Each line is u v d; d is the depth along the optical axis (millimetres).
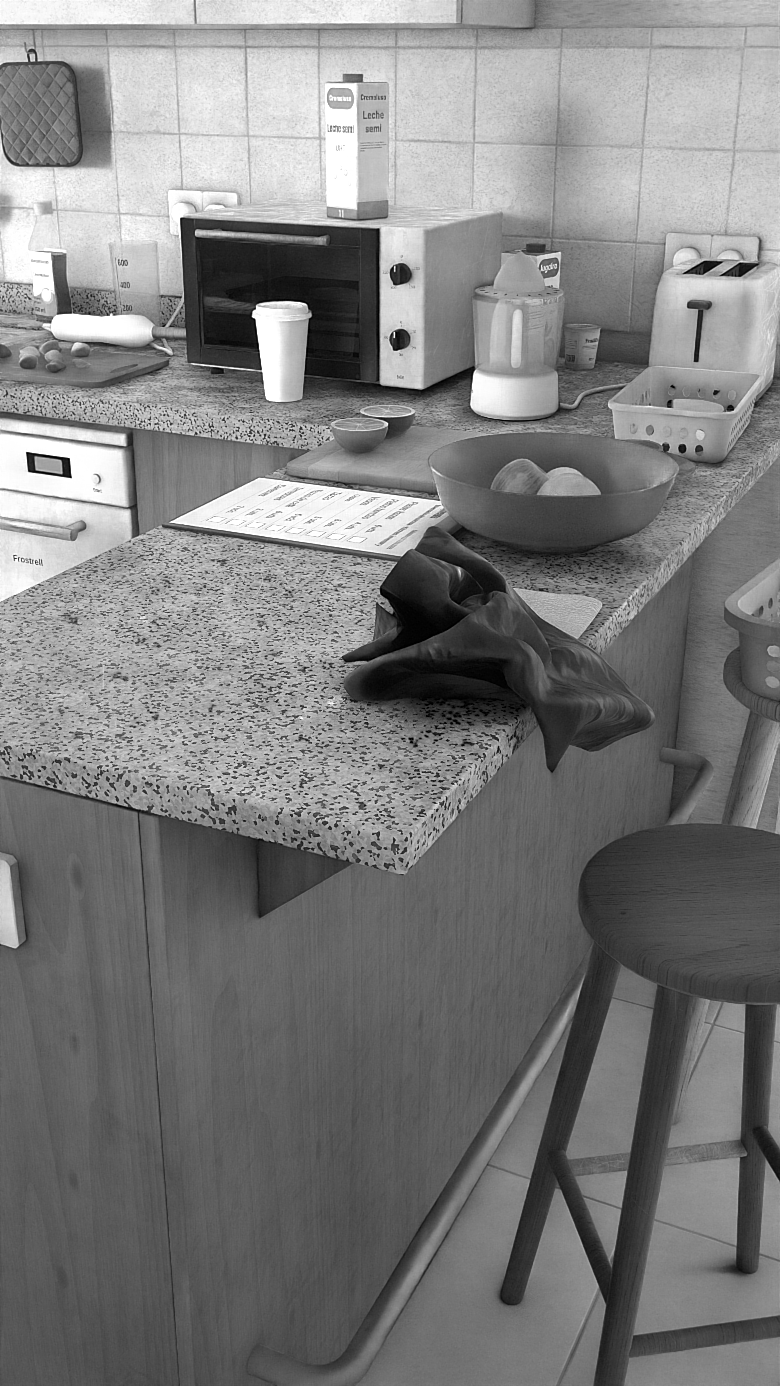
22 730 1129
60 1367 1378
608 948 1346
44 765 1095
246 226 2294
